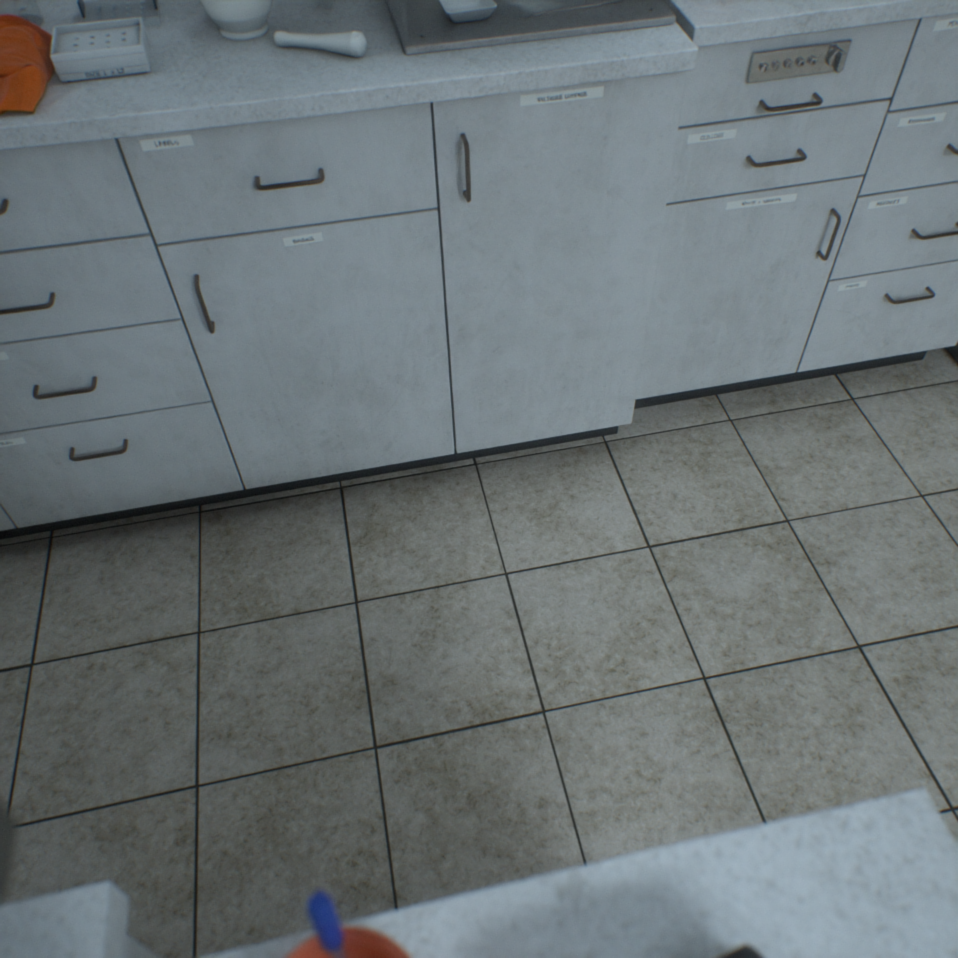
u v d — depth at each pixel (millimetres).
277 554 1827
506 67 1256
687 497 1907
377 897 1384
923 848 541
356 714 1587
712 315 1817
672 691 1605
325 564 1807
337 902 1381
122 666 1662
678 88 1346
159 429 1637
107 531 1876
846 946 506
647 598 1738
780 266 1756
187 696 1618
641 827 1447
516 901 524
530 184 1414
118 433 1623
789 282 1793
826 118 1524
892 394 2105
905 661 1638
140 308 1434
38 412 1549
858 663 1636
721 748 1533
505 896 526
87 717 1595
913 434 2017
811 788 1485
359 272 1470
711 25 1334
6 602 1763
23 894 1401
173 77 1251
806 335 1923
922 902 521
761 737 1545
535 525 1864
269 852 1432
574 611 1721
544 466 1975
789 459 1974
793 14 1351
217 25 1325
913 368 2163
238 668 1653
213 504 1919
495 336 1640
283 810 1476
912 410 2068
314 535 1858
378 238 1429
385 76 1244
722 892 526
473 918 519
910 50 1463
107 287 1393
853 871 533
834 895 524
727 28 1342
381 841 1440
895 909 519
